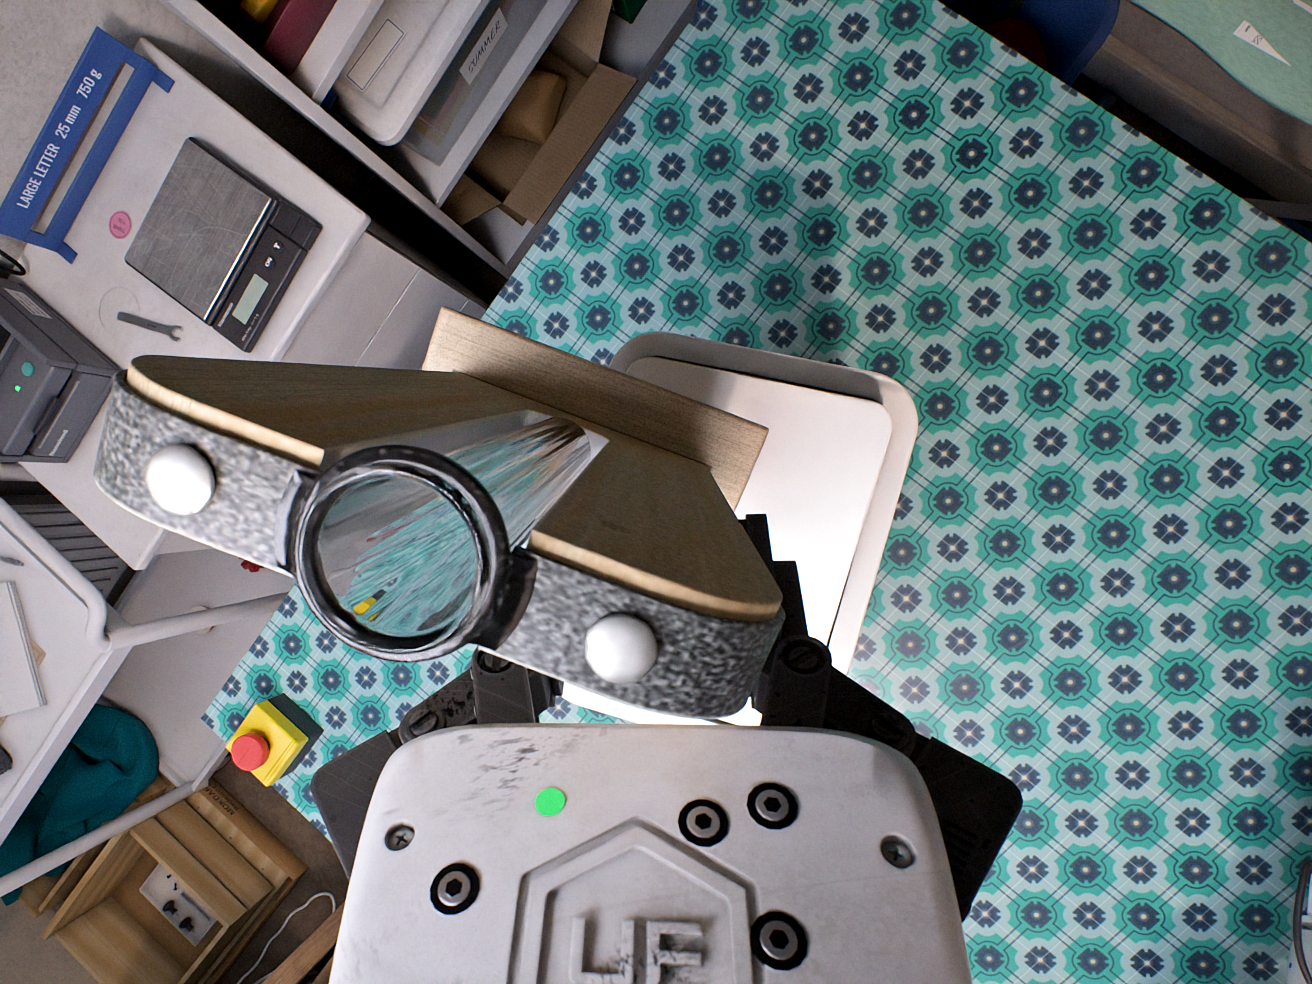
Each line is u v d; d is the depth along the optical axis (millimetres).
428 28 1053
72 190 1056
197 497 113
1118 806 724
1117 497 705
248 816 1908
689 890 123
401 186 1159
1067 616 722
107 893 1934
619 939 119
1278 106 622
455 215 1418
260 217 991
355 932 125
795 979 112
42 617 1146
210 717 950
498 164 1586
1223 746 700
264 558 116
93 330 1100
